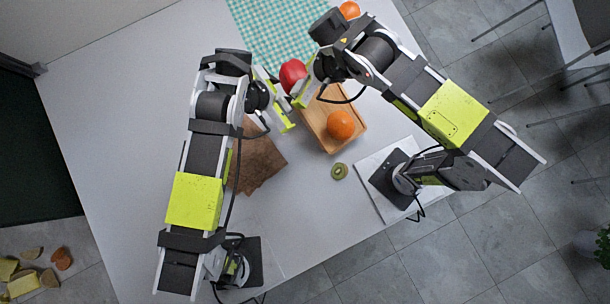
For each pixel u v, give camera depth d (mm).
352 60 390
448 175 464
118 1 816
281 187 832
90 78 891
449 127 363
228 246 787
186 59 892
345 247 806
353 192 826
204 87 423
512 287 1606
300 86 530
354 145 844
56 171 1278
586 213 1651
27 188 1104
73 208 1267
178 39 902
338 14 414
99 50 903
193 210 372
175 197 375
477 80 1771
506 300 1598
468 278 1618
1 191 1004
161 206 833
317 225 816
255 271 776
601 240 1486
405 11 1843
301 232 814
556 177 1682
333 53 418
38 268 1677
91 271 1668
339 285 1628
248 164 783
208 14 911
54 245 1693
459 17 1829
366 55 380
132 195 839
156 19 912
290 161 842
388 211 805
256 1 912
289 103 570
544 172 1687
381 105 859
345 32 388
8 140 1127
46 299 1653
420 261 1635
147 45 901
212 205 372
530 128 1724
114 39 906
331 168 837
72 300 1649
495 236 1645
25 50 820
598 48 1113
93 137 865
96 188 844
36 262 1682
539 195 1670
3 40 761
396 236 1657
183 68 888
